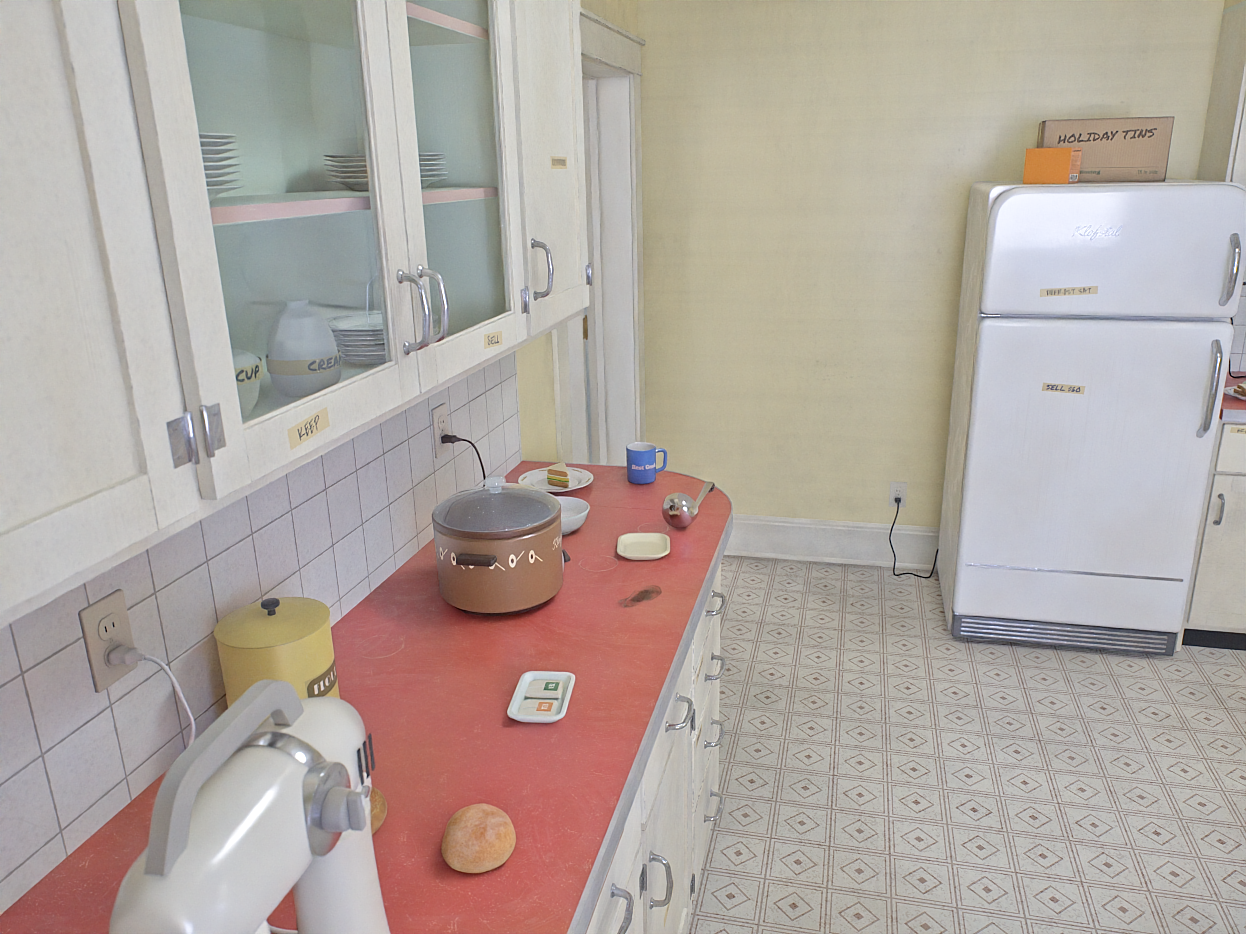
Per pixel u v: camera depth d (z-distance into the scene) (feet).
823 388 13.050
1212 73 10.902
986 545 10.794
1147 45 10.965
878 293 12.498
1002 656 11.039
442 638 5.454
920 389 12.750
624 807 4.053
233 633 4.241
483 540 5.456
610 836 3.815
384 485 6.167
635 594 5.967
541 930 3.357
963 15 11.302
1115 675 10.590
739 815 8.434
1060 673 10.653
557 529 5.736
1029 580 10.802
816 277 12.620
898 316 12.528
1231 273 9.236
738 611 12.267
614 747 4.404
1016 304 9.939
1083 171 10.176
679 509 6.867
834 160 12.125
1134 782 8.778
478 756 4.356
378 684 4.980
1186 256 9.437
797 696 10.293
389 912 3.451
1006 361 10.135
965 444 10.749
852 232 12.341
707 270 12.926
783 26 11.789
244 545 4.766
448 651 5.306
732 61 12.048
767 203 12.477
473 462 7.600
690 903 6.739
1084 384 10.024
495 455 8.062
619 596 5.943
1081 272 9.702
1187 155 11.207
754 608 12.341
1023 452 10.384
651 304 13.250
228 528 4.636
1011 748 9.317
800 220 12.445
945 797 8.621
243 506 4.741
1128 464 10.167
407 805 4.029
